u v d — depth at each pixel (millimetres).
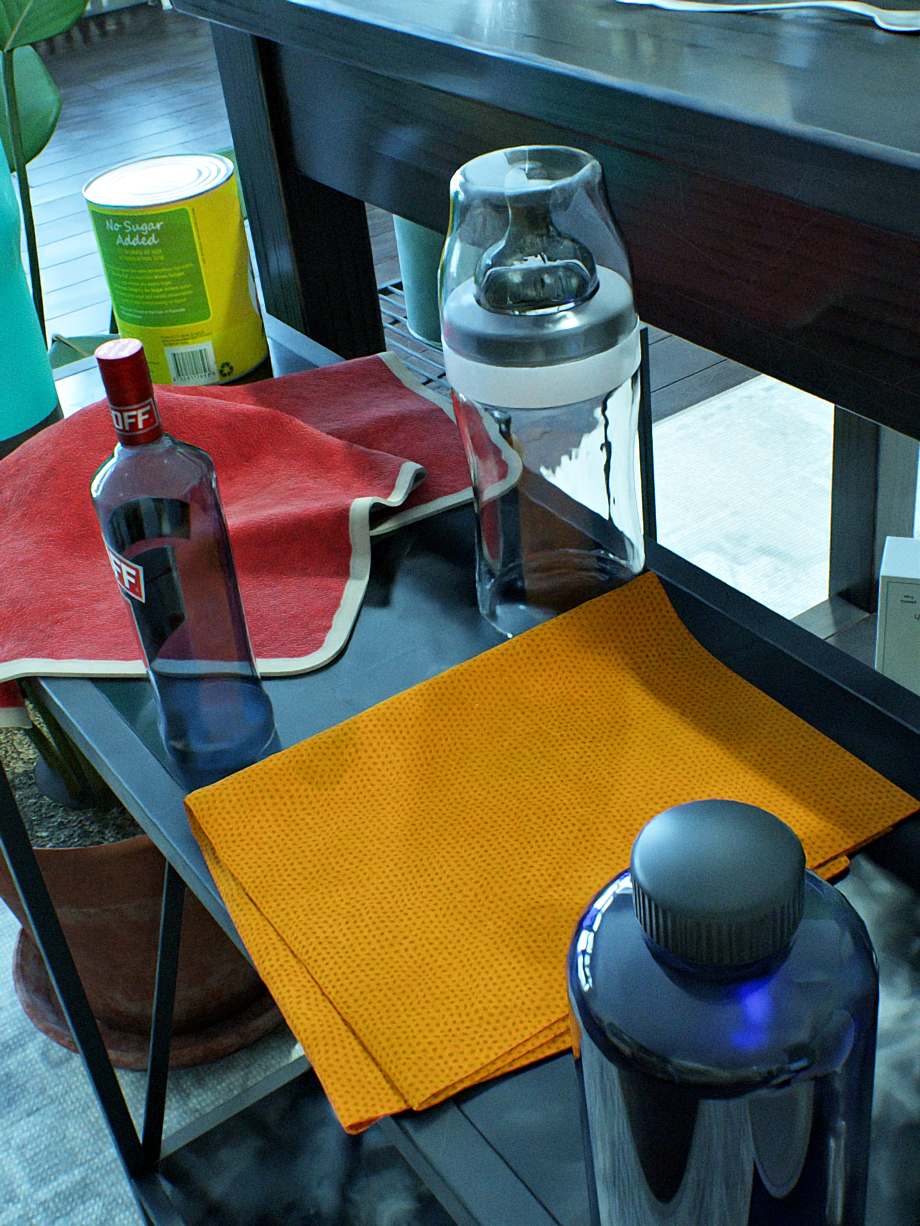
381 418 715
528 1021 418
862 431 1313
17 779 1260
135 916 1188
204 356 777
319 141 828
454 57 647
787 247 556
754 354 596
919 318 517
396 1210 1059
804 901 278
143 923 1196
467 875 467
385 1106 400
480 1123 397
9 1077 1318
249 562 626
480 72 636
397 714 520
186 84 4010
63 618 612
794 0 631
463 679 530
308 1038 419
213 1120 1138
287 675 571
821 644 550
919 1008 412
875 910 443
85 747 559
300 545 624
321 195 892
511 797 494
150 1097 1092
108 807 1216
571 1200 376
